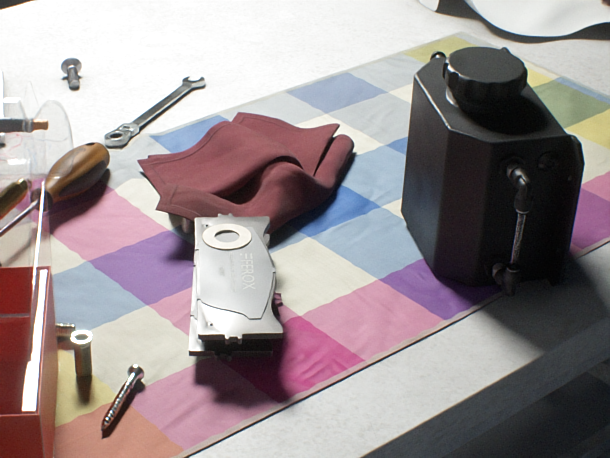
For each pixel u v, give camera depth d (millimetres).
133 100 1238
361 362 902
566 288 982
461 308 958
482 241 956
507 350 916
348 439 836
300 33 1374
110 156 1136
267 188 1052
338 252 1018
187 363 899
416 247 1026
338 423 850
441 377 891
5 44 1346
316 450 827
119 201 1079
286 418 853
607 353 1002
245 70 1296
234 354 885
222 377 887
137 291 971
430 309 955
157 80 1275
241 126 1130
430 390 879
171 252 1016
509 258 970
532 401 958
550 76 1293
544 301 967
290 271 996
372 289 976
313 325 938
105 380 883
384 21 1404
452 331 935
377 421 851
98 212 1065
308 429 844
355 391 877
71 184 1057
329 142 1153
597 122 1211
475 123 932
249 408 860
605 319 949
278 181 1051
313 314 949
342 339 924
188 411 856
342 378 889
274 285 920
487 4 1446
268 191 1048
